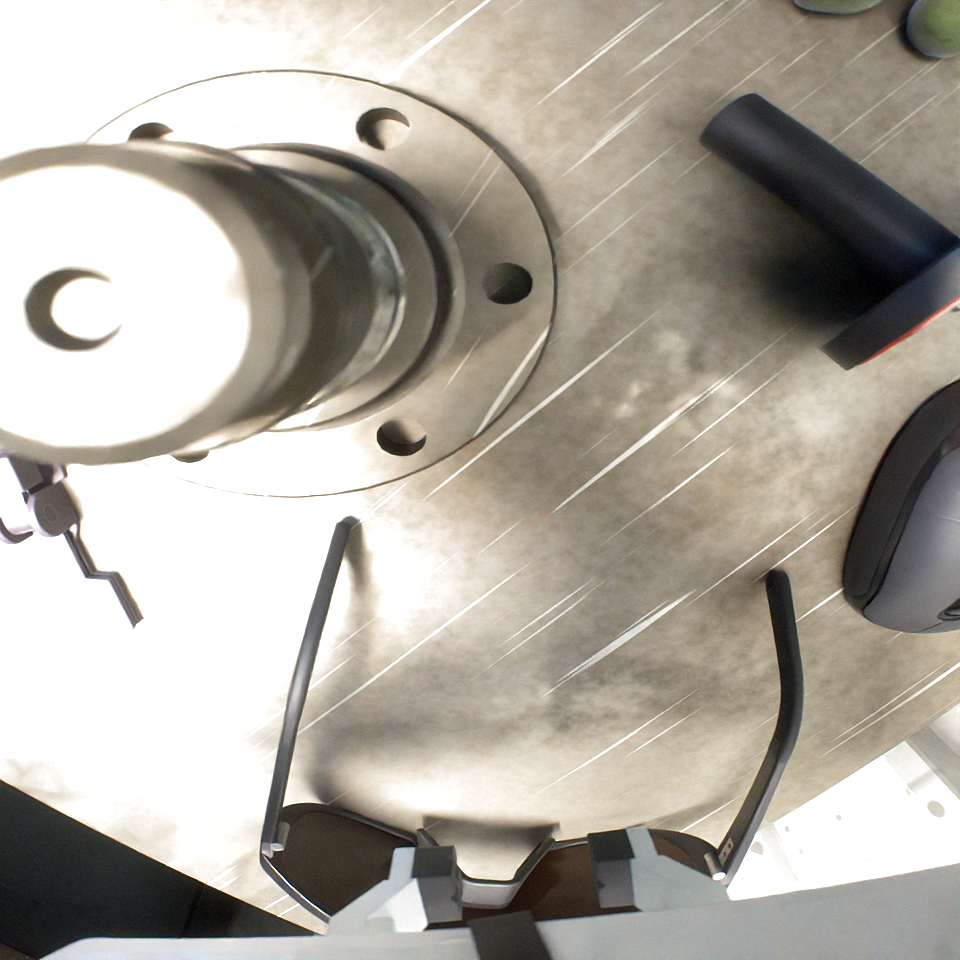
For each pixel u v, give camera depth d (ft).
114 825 0.895
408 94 0.578
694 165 0.649
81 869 1.282
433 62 0.613
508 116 0.631
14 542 0.699
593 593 0.794
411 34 0.603
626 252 0.676
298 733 0.847
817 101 0.630
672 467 0.748
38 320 0.282
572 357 0.708
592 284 0.685
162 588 0.779
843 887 0.478
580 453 0.741
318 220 0.337
